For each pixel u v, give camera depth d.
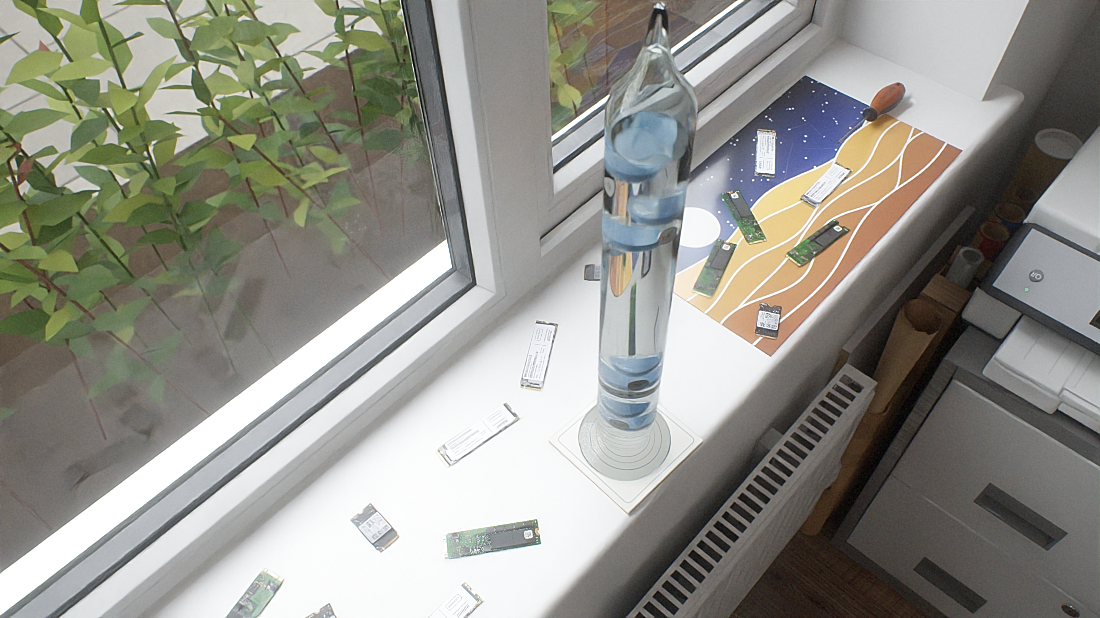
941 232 1.361
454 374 0.792
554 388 0.779
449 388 0.783
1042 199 1.038
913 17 1.006
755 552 1.116
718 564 0.986
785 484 1.045
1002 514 1.252
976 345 1.142
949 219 1.348
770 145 0.969
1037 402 1.058
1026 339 1.074
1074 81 1.356
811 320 0.819
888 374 1.210
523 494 0.715
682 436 0.739
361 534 0.697
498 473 0.728
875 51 1.069
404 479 0.727
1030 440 1.114
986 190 1.492
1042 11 0.989
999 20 0.936
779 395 1.077
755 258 0.867
